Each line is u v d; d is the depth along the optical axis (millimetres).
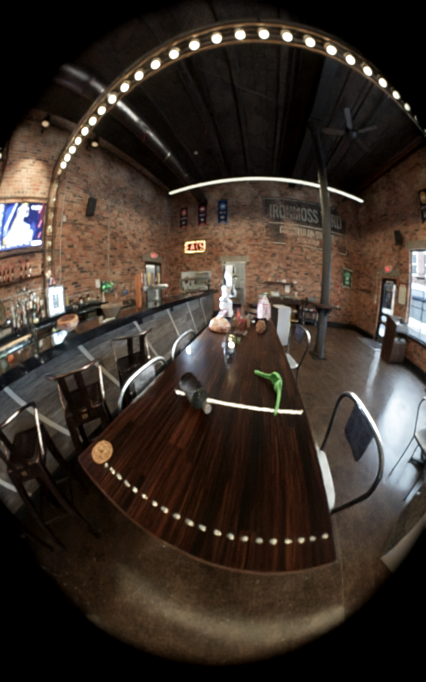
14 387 358
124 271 4689
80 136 984
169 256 7580
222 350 1220
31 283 1485
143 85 1297
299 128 2527
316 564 116
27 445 262
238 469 398
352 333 4949
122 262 4534
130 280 5047
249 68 1172
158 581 357
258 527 241
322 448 656
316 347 3217
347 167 2997
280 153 3890
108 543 448
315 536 177
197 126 3055
